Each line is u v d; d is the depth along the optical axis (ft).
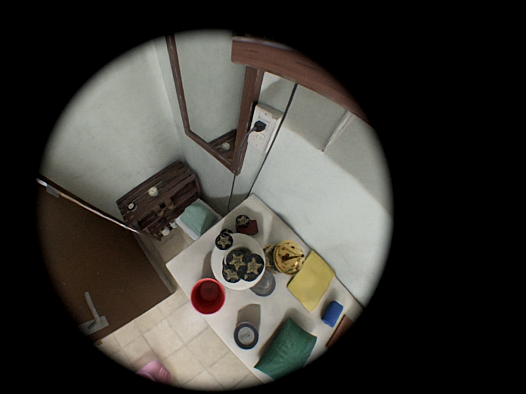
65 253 1.327
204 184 3.718
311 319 1.186
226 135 1.540
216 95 1.204
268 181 1.552
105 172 2.347
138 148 2.518
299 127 0.853
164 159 3.236
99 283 1.564
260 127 0.928
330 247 1.273
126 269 2.470
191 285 1.415
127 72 1.390
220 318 1.260
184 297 3.836
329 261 1.397
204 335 3.338
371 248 0.829
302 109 0.746
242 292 1.372
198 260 1.534
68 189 1.955
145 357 2.970
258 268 0.983
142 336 3.264
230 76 0.926
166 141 2.871
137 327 3.380
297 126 0.861
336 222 1.050
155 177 3.298
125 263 2.596
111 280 1.843
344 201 0.881
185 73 1.274
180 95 1.624
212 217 3.292
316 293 1.271
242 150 1.448
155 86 1.813
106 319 1.229
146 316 3.549
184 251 1.580
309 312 1.223
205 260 1.533
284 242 1.190
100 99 1.427
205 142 2.058
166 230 4.308
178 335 3.329
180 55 1.104
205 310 1.096
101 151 2.006
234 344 1.133
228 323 1.234
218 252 1.219
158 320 3.512
